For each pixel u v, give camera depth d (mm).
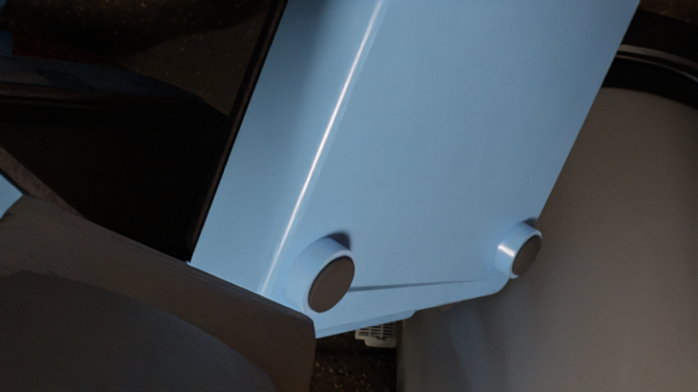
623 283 298
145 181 302
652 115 334
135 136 341
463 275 276
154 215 278
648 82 343
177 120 365
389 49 192
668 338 290
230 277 205
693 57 340
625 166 321
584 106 284
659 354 287
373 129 202
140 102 355
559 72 259
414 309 262
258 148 199
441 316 324
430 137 222
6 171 255
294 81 193
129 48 404
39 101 316
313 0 190
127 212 273
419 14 194
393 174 217
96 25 395
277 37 195
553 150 282
